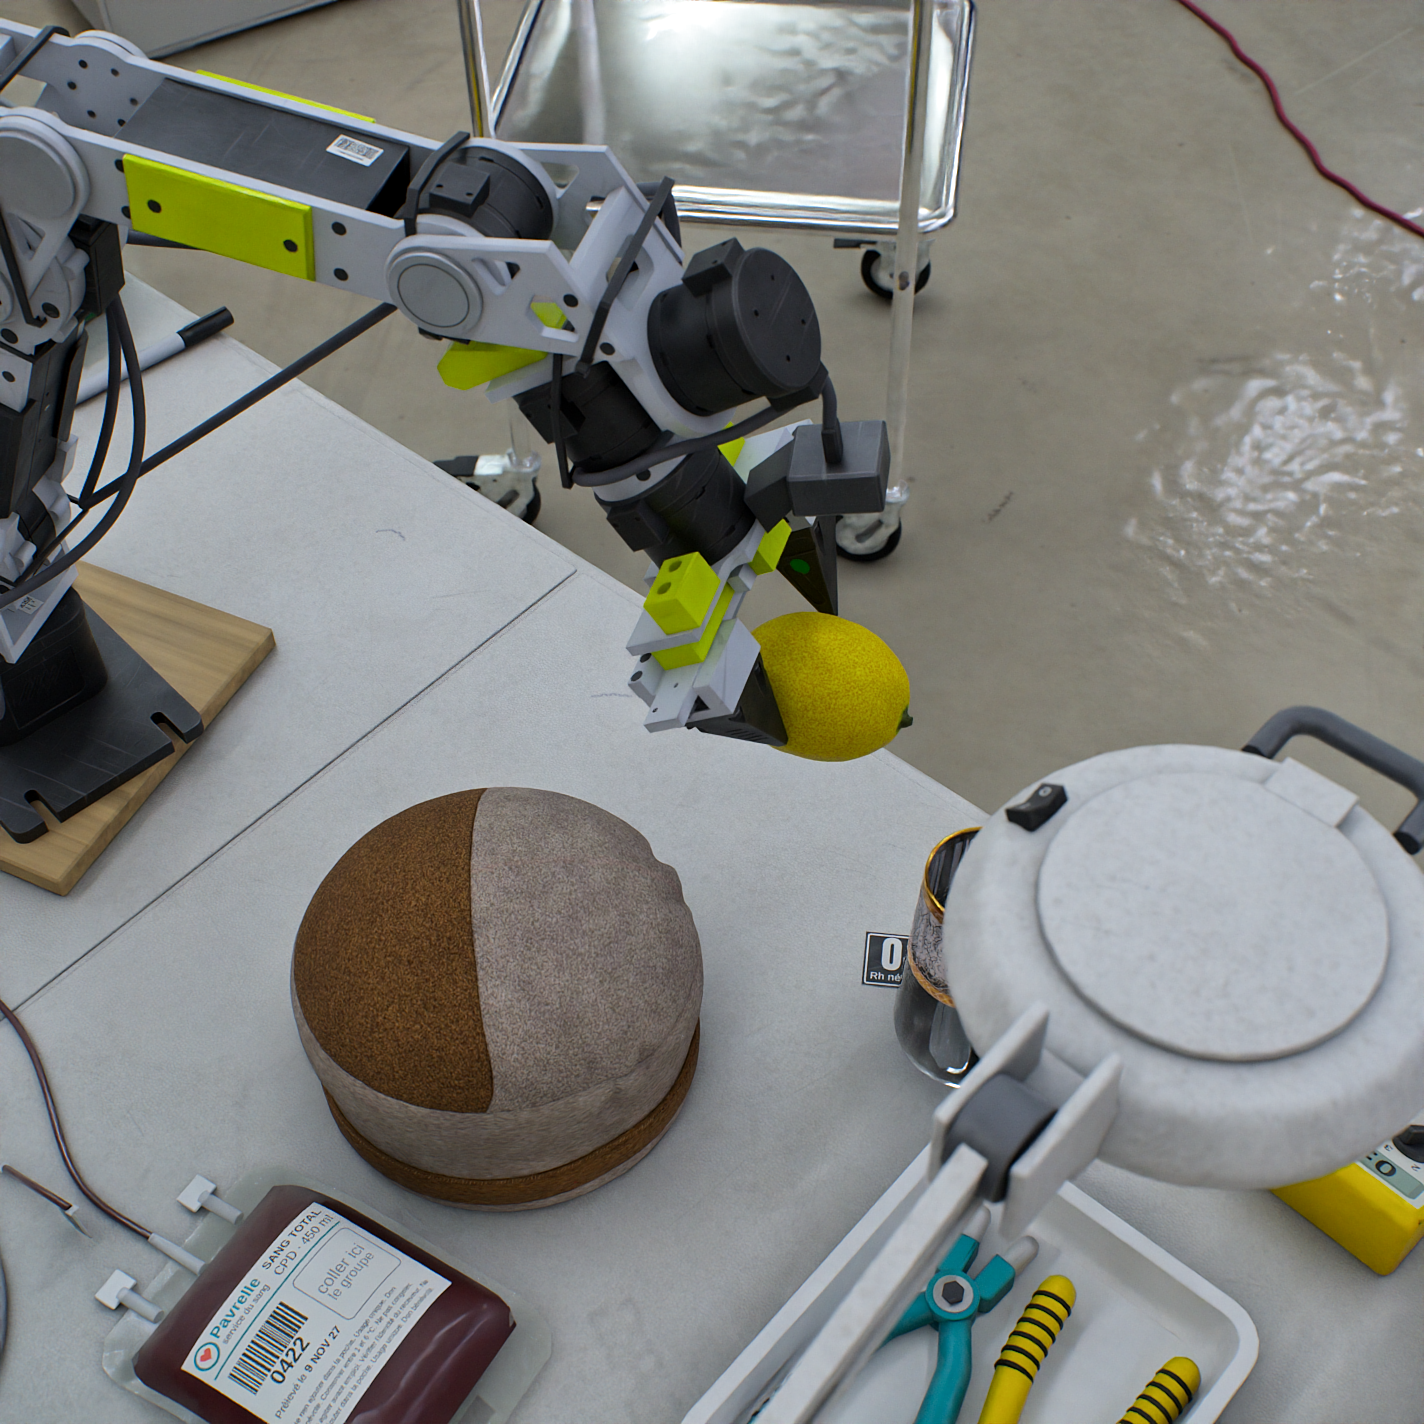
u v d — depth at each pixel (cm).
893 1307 57.3
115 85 88.6
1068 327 263.3
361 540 133.0
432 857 96.3
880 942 111.1
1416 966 63.7
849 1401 93.8
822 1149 102.9
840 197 206.4
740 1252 99.2
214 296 271.2
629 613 128.1
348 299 270.2
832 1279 95.1
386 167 85.2
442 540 132.9
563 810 100.0
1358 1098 61.0
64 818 115.7
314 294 271.1
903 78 220.8
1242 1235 99.3
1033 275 270.7
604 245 83.4
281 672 125.4
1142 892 64.8
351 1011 94.0
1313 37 308.4
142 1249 100.0
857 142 212.8
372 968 93.9
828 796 118.0
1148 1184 101.2
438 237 81.7
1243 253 273.0
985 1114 57.0
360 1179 102.3
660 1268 98.8
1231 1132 60.5
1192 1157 60.9
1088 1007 62.9
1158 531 237.8
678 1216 100.6
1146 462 245.8
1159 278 269.7
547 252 80.0
